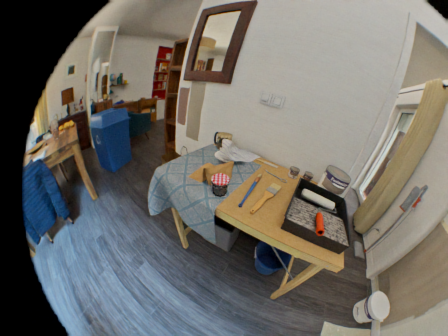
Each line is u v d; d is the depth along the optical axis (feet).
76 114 2.487
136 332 1.133
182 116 3.440
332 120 2.330
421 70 2.303
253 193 2.101
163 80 8.809
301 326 2.456
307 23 1.420
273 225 1.724
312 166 2.931
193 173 2.016
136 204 3.677
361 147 2.349
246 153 3.085
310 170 2.991
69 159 2.981
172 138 5.092
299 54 1.865
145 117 6.023
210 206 1.678
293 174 2.722
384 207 4.811
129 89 6.225
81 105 2.592
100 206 2.831
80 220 1.992
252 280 3.257
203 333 1.841
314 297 3.181
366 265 4.420
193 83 2.808
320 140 2.607
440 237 1.855
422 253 2.293
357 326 2.438
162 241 3.202
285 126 2.718
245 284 3.118
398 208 4.099
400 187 4.183
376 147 7.811
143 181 4.563
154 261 2.681
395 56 1.148
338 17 1.133
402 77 1.297
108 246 2.203
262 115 2.757
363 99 1.900
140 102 7.576
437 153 2.503
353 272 4.077
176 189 1.794
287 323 2.488
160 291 2.194
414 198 3.005
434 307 0.988
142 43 4.340
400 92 5.279
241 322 2.309
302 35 1.613
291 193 2.381
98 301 1.030
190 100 3.095
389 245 3.787
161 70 8.047
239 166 2.588
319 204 2.241
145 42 4.491
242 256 3.745
